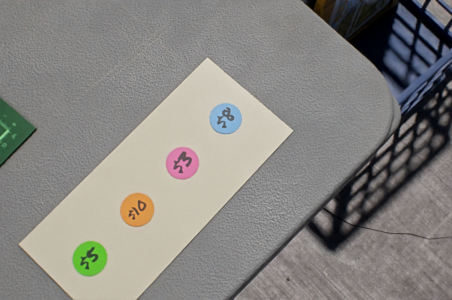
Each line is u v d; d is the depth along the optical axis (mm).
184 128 497
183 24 524
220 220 477
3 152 489
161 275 465
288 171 489
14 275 464
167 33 522
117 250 469
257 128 498
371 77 512
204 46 519
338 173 489
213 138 495
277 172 489
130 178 485
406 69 1311
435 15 1359
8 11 526
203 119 499
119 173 486
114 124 499
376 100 507
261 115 501
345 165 491
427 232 1223
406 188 1248
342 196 1242
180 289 462
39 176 486
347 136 498
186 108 502
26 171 487
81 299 458
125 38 520
